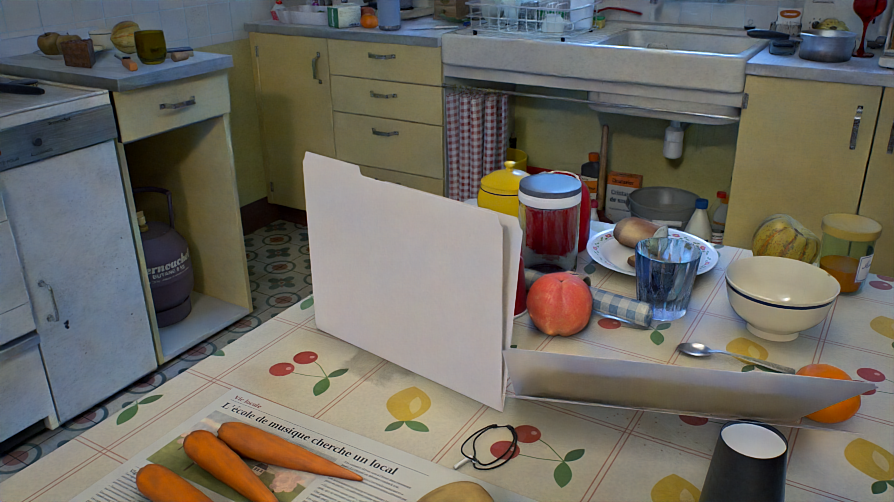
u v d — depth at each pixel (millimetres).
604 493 716
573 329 956
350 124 2943
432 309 848
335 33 2800
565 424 814
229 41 2977
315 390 878
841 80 2002
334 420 825
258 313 2624
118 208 2015
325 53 2884
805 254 1071
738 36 2537
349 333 963
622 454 767
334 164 879
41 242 1846
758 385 655
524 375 750
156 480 698
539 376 746
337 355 947
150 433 808
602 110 2437
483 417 827
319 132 3040
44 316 1892
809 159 2132
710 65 2161
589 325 1006
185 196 2519
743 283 1022
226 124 2308
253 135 3188
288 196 3259
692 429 802
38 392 1919
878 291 1083
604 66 2322
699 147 2862
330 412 839
